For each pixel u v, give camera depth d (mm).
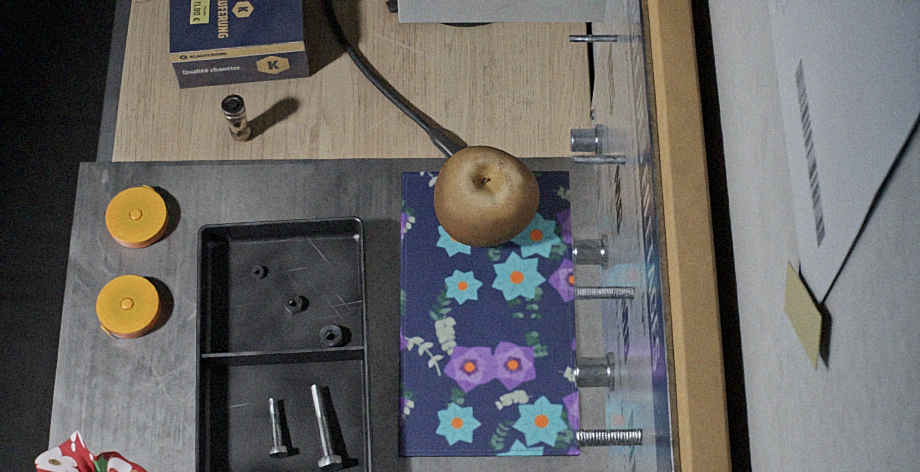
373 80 1312
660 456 658
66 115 2273
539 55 1332
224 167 1216
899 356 396
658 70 689
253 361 1130
